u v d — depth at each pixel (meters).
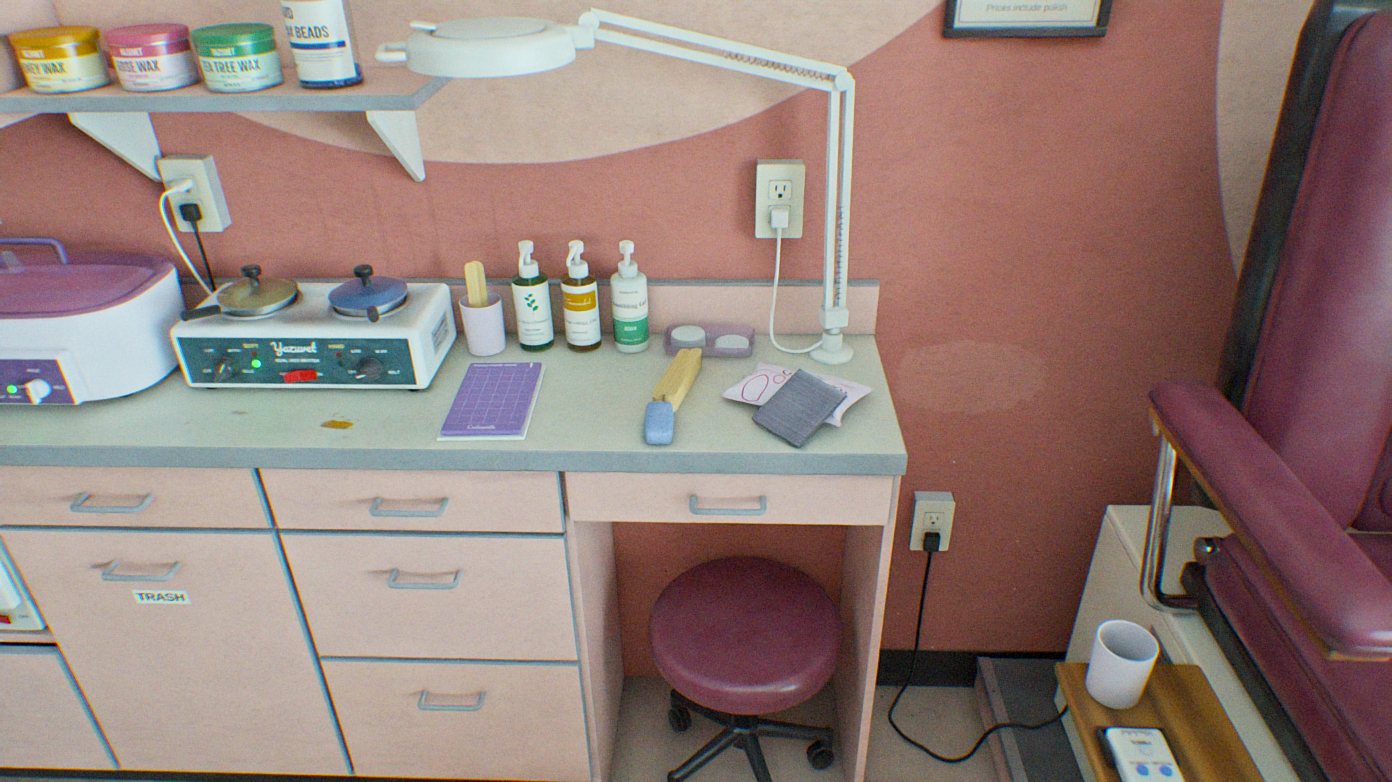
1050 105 1.362
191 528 1.392
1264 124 1.364
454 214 1.487
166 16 1.347
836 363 1.464
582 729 1.580
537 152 1.429
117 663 1.541
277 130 1.428
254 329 1.355
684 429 1.306
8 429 1.332
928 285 1.518
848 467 1.259
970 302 1.531
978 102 1.364
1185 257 1.476
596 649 1.605
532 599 1.428
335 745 1.628
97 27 1.359
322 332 1.350
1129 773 1.065
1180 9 1.288
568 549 1.390
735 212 1.467
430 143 1.429
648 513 1.331
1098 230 1.458
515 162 1.439
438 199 1.475
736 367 1.460
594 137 1.414
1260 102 1.348
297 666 1.527
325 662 1.519
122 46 1.209
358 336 1.348
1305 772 1.079
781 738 1.874
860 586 1.588
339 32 1.209
